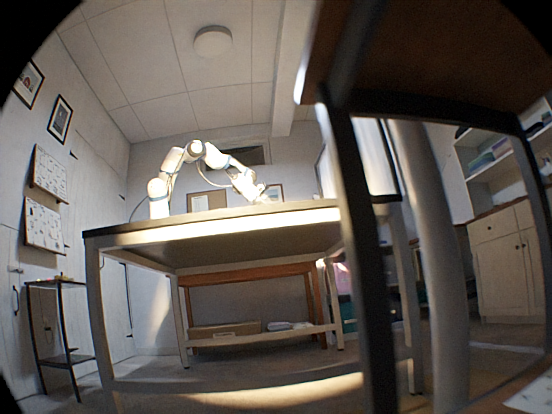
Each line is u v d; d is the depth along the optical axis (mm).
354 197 411
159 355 2584
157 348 2602
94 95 1933
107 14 1147
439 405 529
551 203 1069
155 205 1487
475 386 784
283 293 2857
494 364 976
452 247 564
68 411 840
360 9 253
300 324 2421
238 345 2705
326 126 445
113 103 2169
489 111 510
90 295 893
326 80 443
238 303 2794
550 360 369
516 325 1414
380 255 399
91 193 2057
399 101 473
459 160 2032
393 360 373
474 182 2011
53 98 1288
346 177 415
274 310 2817
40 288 1235
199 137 3075
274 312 2813
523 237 1340
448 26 289
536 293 1237
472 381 838
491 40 294
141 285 2715
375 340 376
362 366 397
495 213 1590
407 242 1050
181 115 2711
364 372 389
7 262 932
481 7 227
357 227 403
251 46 1941
